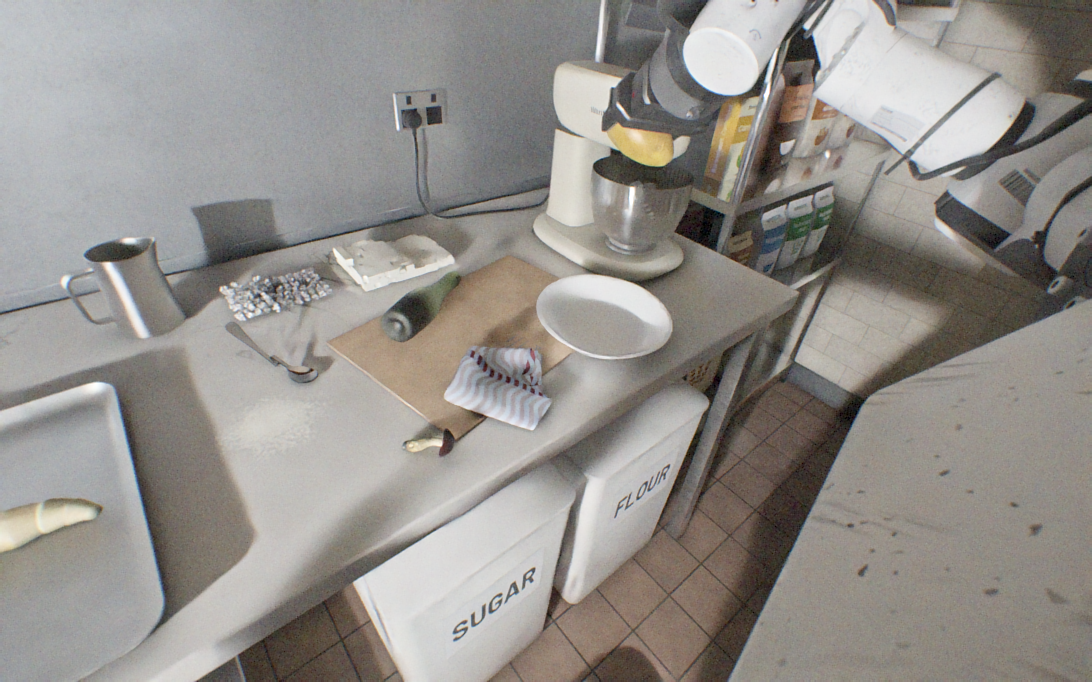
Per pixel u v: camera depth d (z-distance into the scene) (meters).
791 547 1.561
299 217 1.029
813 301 2.008
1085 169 0.297
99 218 0.824
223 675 0.996
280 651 1.234
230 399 0.680
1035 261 0.343
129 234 0.860
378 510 0.562
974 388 0.093
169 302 0.774
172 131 0.829
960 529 0.067
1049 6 1.269
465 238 1.111
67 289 0.682
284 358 0.753
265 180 0.954
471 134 1.189
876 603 0.064
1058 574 0.054
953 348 1.692
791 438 1.933
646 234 0.962
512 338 0.826
